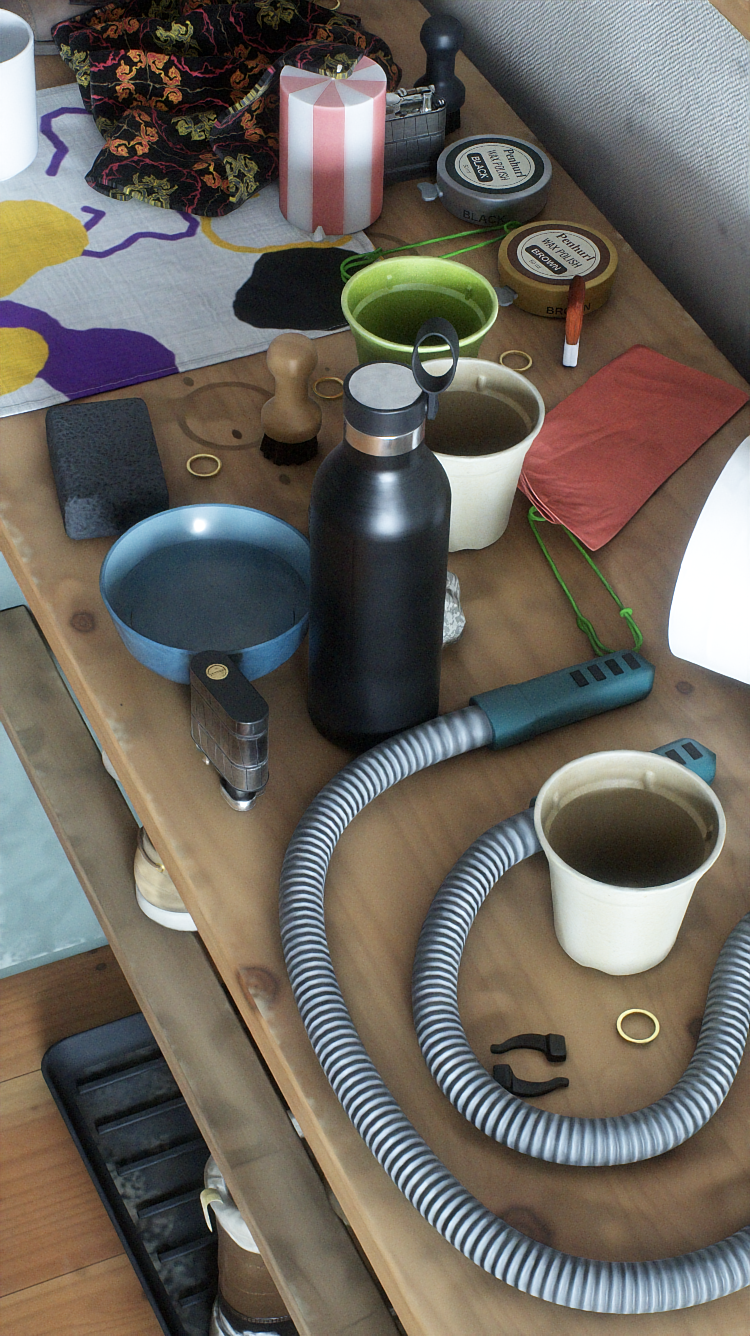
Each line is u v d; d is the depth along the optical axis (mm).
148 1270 2084
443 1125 1293
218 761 1432
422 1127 1292
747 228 1699
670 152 1766
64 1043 2211
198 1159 2160
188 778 1450
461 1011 1343
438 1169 1249
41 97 1914
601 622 1546
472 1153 1282
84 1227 2116
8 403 1668
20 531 1588
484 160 1833
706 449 1659
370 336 1590
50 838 2197
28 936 2267
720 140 1700
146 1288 2046
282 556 1529
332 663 1425
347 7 2015
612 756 1354
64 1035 2250
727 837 1431
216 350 1713
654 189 1802
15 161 1824
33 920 2256
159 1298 2066
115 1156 2160
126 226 1806
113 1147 2166
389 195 1843
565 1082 1309
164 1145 2169
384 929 1379
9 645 1978
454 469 1525
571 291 1687
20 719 1924
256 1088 1700
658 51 1743
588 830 1376
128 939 1783
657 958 1359
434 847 1420
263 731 1400
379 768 1431
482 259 1794
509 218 1816
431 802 1443
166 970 1765
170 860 1421
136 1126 2181
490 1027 1336
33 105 1817
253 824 1428
